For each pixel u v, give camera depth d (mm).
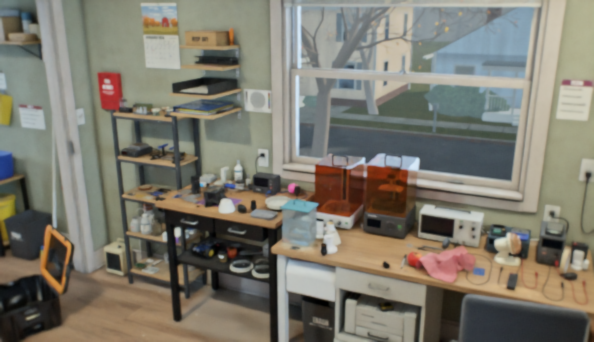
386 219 2854
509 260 2573
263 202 3140
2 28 3750
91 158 3937
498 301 1828
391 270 2519
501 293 2317
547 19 2532
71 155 3764
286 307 2882
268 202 3064
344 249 2737
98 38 3705
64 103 3654
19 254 4264
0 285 3477
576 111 2599
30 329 3247
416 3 2733
